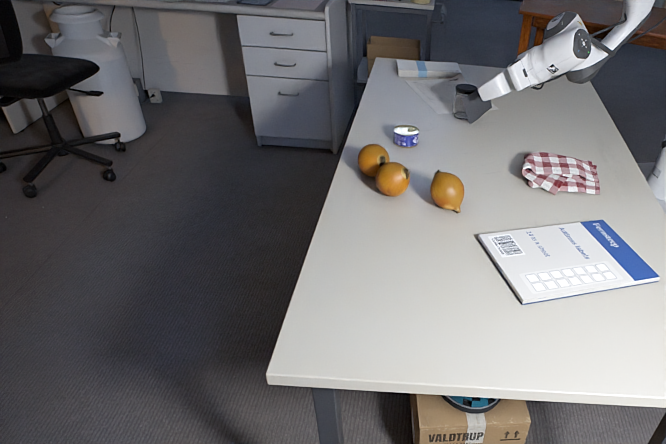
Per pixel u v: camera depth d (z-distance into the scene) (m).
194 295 2.036
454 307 0.955
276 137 2.965
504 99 1.738
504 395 0.835
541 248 1.092
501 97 1.750
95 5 2.996
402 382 0.818
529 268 1.038
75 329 1.856
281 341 0.860
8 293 1.962
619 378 0.860
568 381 0.846
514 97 1.760
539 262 1.056
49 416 1.587
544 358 0.880
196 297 2.029
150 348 1.821
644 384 0.855
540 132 1.562
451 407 1.432
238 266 2.186
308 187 2.696
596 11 2.808
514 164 1.393
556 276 1.026
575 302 0.993
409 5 2.762
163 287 2.056
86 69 2.410
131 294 2.012
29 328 1.842
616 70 4.594
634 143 3.445
